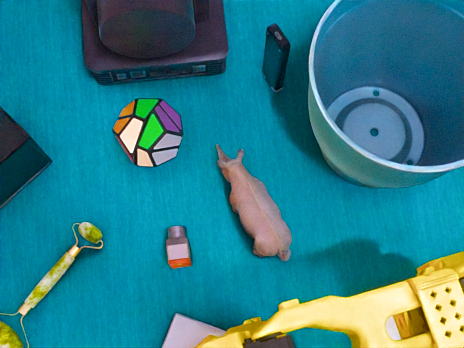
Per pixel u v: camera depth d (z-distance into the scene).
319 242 0.645
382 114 0.664
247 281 0.634
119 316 0.623
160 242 0.641
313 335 0.623
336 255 0.642
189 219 0.647
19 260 0.634
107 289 0.629
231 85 0.683
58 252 0.637
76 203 0.649
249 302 0.629
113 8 0.521
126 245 0.640
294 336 0.622
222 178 0.658
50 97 0.675
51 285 0.616
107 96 0.677
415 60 0.631
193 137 0.668
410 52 0.626
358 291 0.634
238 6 0.706
